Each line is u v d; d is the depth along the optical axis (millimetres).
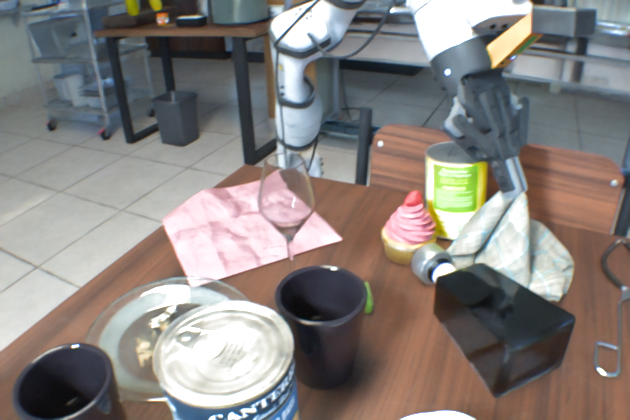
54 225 2090
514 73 1869
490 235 491
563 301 466
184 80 4372
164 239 594
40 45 3005
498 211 467
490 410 357
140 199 2287
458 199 541
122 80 2741
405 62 2101
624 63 1641
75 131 3259
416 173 738
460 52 426
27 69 4233
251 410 254
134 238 1977
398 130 727
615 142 2816
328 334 339
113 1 2754
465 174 525
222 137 2980
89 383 328
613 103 3578
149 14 2613
